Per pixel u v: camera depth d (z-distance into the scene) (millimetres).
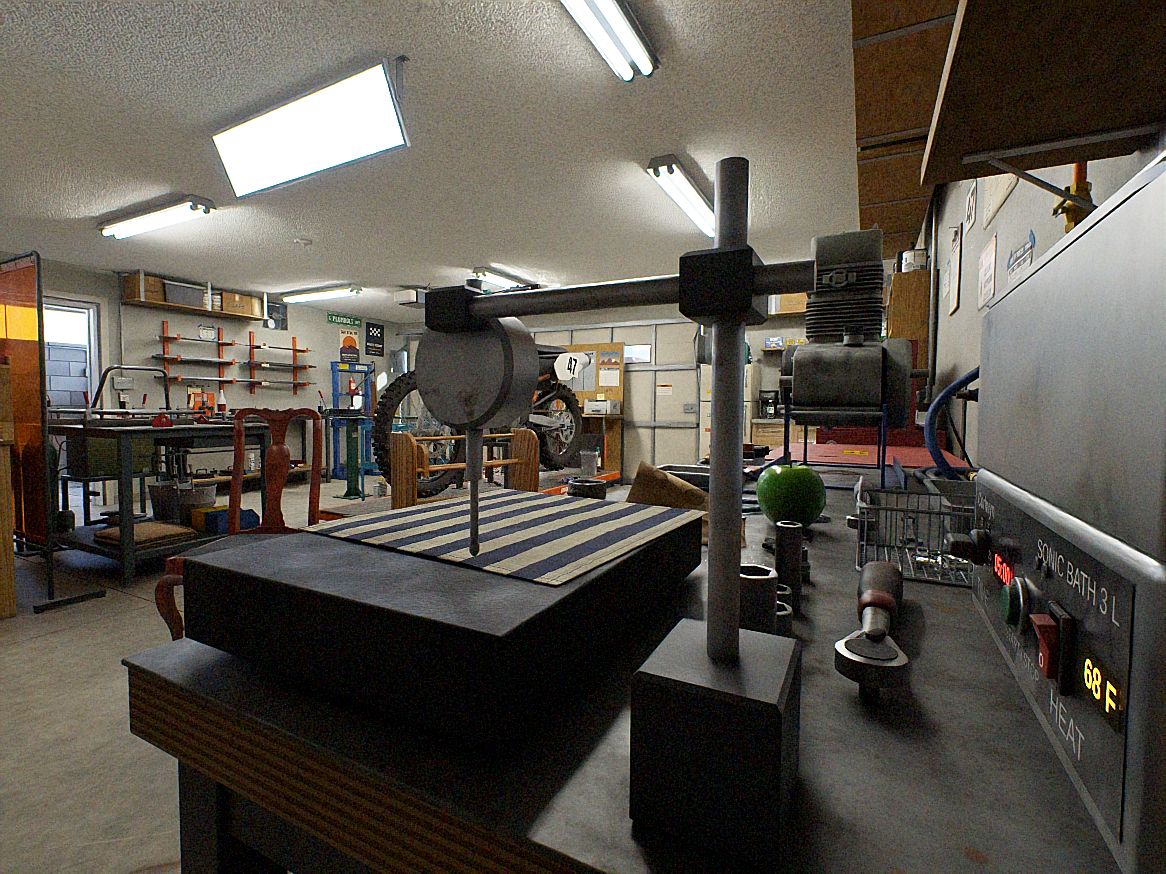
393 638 243
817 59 2078
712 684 182
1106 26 476
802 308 5827
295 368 7255
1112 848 159
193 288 5869
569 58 2081
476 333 242
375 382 8505
